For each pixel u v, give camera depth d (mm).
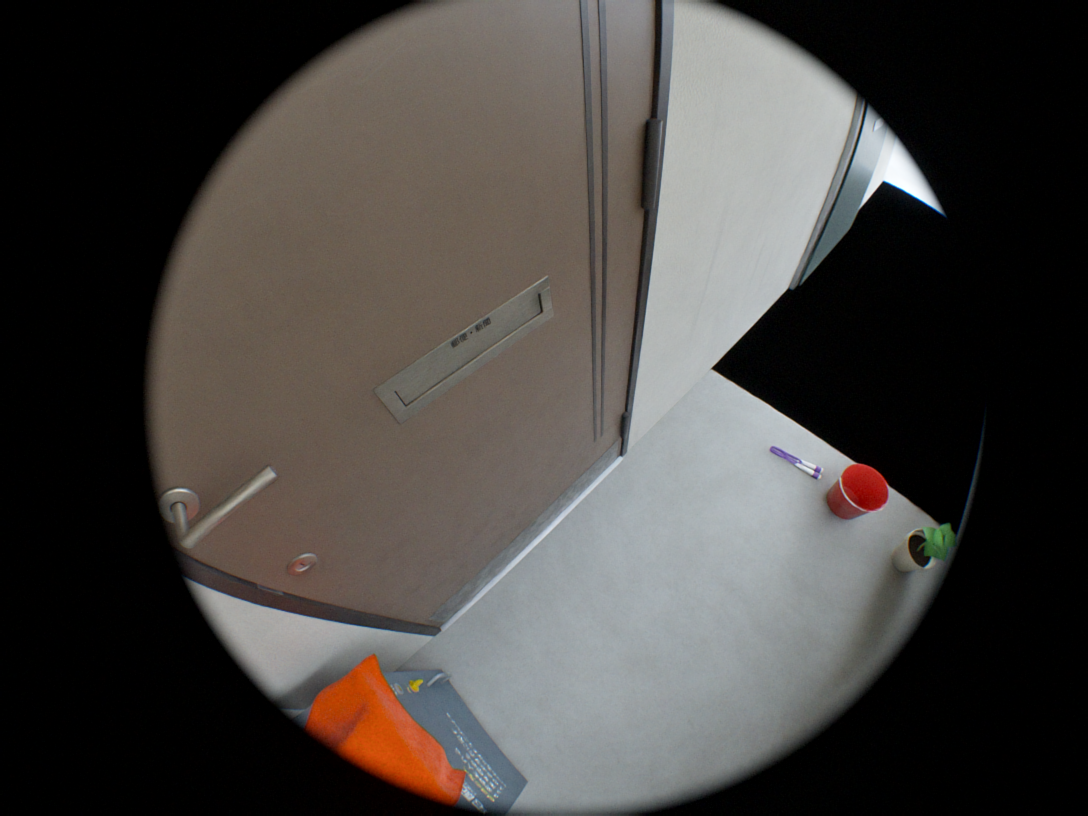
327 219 308
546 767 872
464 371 545
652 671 1002
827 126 1040
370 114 281
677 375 1330
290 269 308
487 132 365
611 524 1271
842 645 970
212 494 358
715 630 1049
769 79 655
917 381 1501
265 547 453
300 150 260
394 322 420
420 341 462
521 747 907
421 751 571
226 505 316
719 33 485
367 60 250
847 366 1584
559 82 383
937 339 1637
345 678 620
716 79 550
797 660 969
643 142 534
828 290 1893
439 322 467
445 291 447
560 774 859
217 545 392
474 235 430
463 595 1081
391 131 301
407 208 355
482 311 508
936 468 1254
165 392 272
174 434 296
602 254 624
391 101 286
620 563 1193
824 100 911
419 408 523
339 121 267
